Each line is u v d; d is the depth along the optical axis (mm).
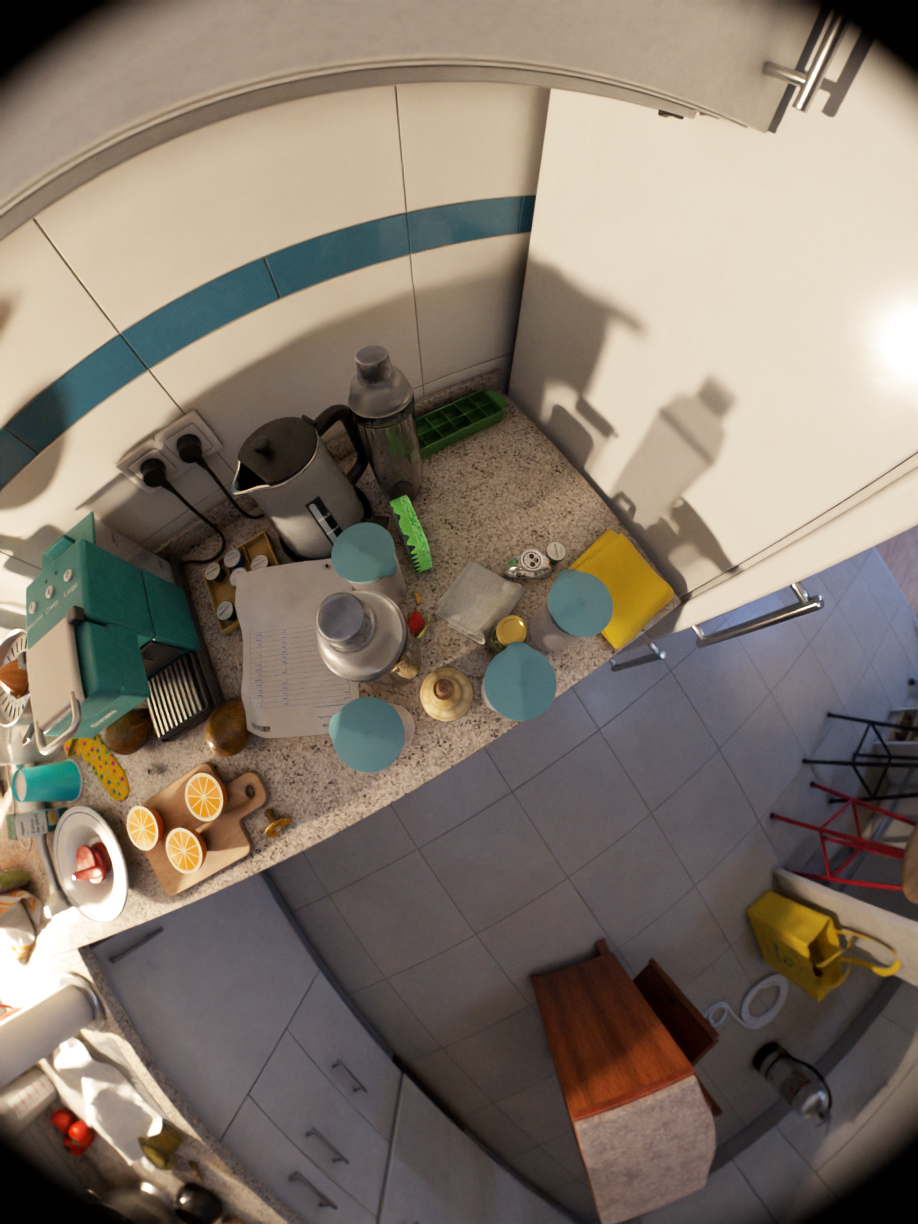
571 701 1389
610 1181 296
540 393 632
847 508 265
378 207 296
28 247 126
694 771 1291
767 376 268
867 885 723
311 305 374
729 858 1166
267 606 546
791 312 208
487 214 358
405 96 186
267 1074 481
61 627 280
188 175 170
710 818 1227
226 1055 450
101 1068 249
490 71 89
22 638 369
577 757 1323
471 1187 462
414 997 1017
